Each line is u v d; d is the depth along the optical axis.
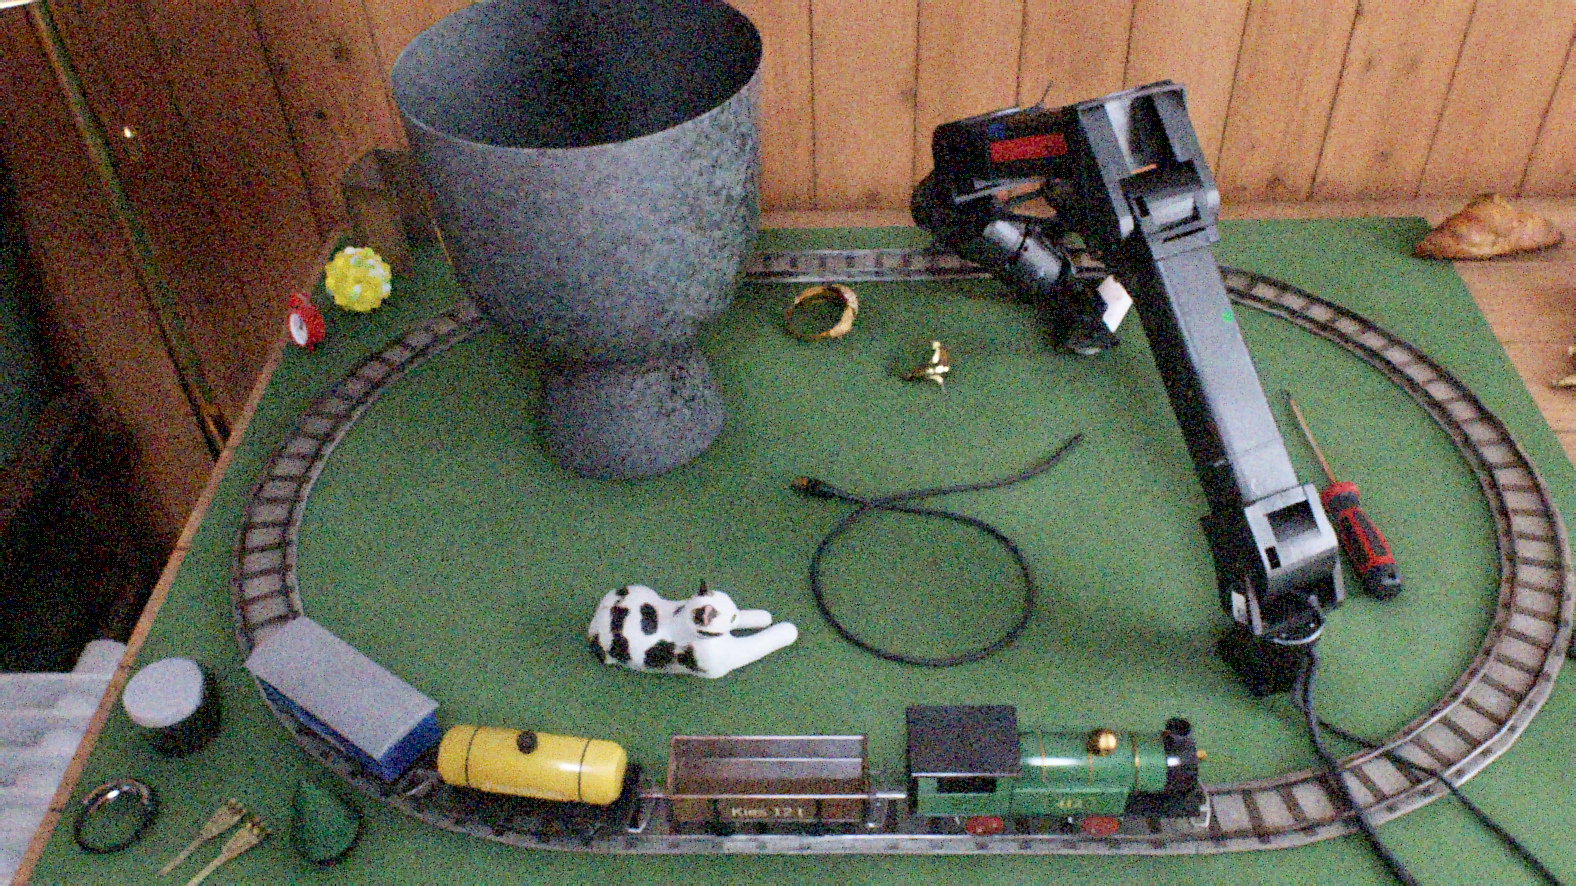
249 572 1.151
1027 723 1.012
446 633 1.099
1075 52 1.424
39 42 1.047
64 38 1.052
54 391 1.614
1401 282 1.405
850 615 1.097
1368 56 1.418
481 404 1.314
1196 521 1.161
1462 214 1.417
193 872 0.945
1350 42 1.409
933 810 0.899
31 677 1.228
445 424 1.293
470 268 1.060
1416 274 1.414
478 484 1.229
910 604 1.104
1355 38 1.406
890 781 0.979
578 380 1.192
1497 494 1.163
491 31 1.151
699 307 1.091
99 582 1.743
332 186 1.553
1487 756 0.970
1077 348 1.300
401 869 0.941
